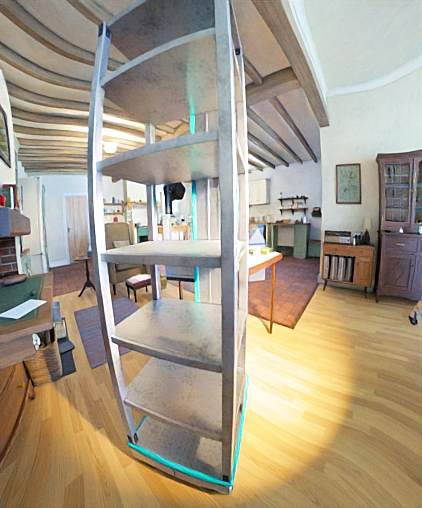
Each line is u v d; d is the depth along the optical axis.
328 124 2.677
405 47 1.578
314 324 1.926
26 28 1.037
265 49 1.613
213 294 0.878
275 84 1.988
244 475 0.671
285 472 0.644
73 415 0.878
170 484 0.630
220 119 0.397
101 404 1.027
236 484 0.631
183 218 8.998
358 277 2.398
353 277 2.503
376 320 1.734
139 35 0.540
